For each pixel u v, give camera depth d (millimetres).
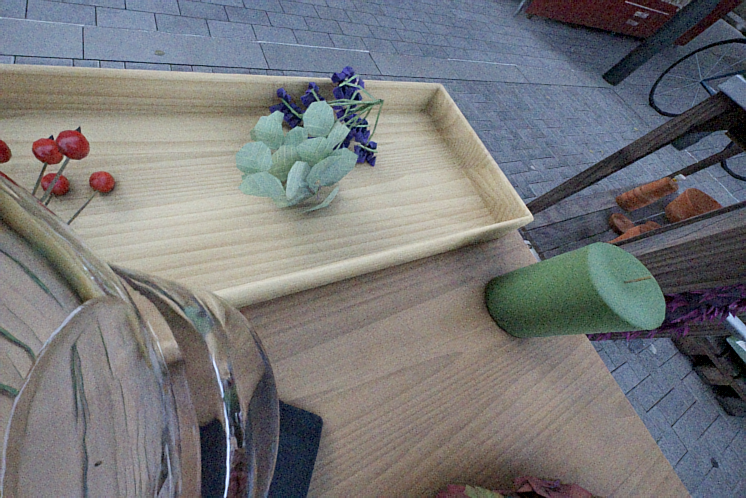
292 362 152
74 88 165
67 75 157
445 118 265
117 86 171
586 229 1202
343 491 133
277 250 173
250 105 215
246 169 142
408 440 150
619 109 2688
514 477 157
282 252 173
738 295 252
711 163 1456
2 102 159
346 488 133
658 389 1247
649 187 1262
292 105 213
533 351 198
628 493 171
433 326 185
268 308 161
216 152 193
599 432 184
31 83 155
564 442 174
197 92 191
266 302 162
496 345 192
